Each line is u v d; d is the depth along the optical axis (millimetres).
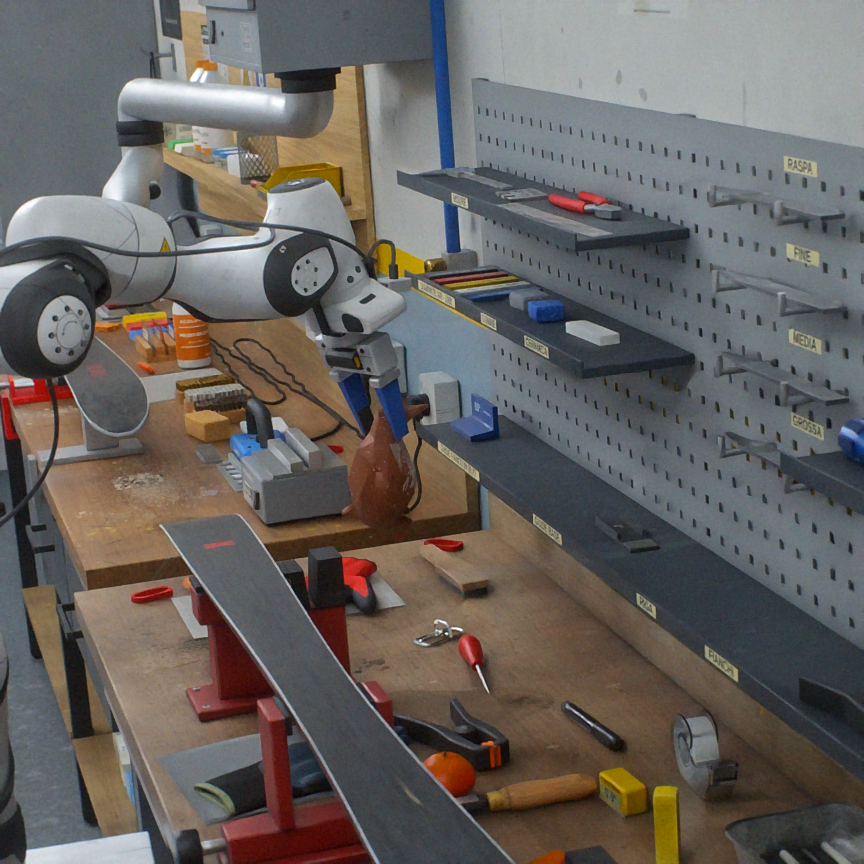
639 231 2253
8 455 5280
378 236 3646
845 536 1989
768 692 1881
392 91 3425
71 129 5716
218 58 3357
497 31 2853
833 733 1792
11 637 5610
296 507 3245
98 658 2740
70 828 4374
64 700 4549
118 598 2948
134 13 5697
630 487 2542
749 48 2086
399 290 2507
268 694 2504
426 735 2336
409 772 1853
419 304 3442
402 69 3348
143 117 3947
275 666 2148
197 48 5054
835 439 1981
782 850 2003
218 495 3450
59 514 3415
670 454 2399
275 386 4219
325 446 3378
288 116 3383
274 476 3223
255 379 4318
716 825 2093
